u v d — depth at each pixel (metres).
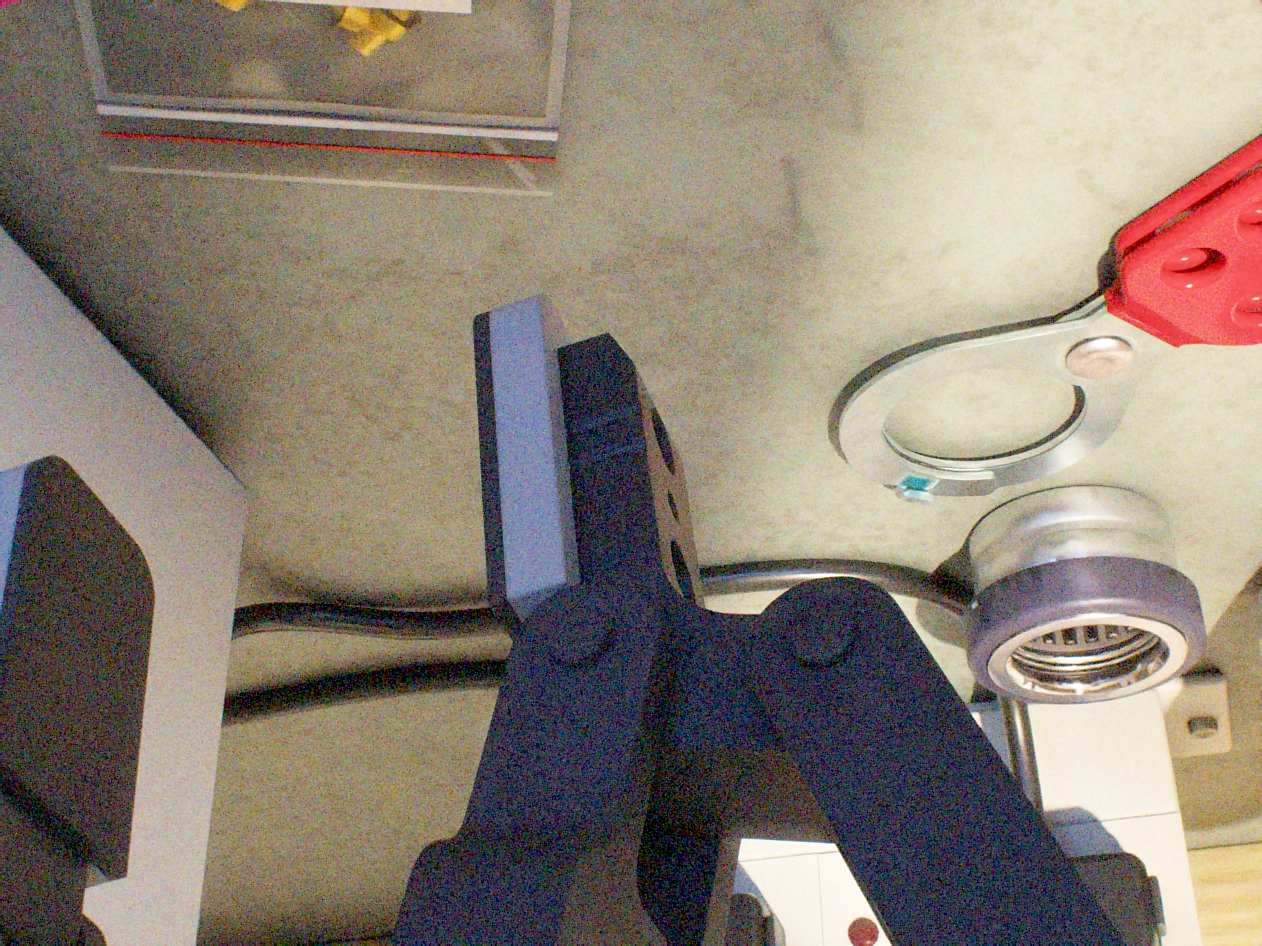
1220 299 0.318
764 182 0.306
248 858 0.568
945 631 0.443
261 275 0.326
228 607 0.359
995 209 0.313
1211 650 0.452
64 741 0.171
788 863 0.464
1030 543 0.383
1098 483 0.387
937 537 0.405
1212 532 0.404
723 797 0.146
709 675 0.144
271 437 0.370
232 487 0.368
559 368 0.172
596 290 0.331
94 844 0.171
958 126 0.295
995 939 0.118
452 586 0.423
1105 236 0.319
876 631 0.136
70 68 0.283
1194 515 0.398
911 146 0.299
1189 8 0.274
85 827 0.170
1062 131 0.297
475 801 0.138
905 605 0.432
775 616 0.139
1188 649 0.386
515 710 0.142
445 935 0.125
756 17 0.275
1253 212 0.308
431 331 0.341
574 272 0.326
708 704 0.143
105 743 0.178
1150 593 0.371
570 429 0.167
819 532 0.403
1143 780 0.448
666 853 0.153
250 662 0.455
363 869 0.577
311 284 0.329
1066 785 0.453
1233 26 0.277
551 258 0.323
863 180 0.306
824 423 0.367
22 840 0.163
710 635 0.147
